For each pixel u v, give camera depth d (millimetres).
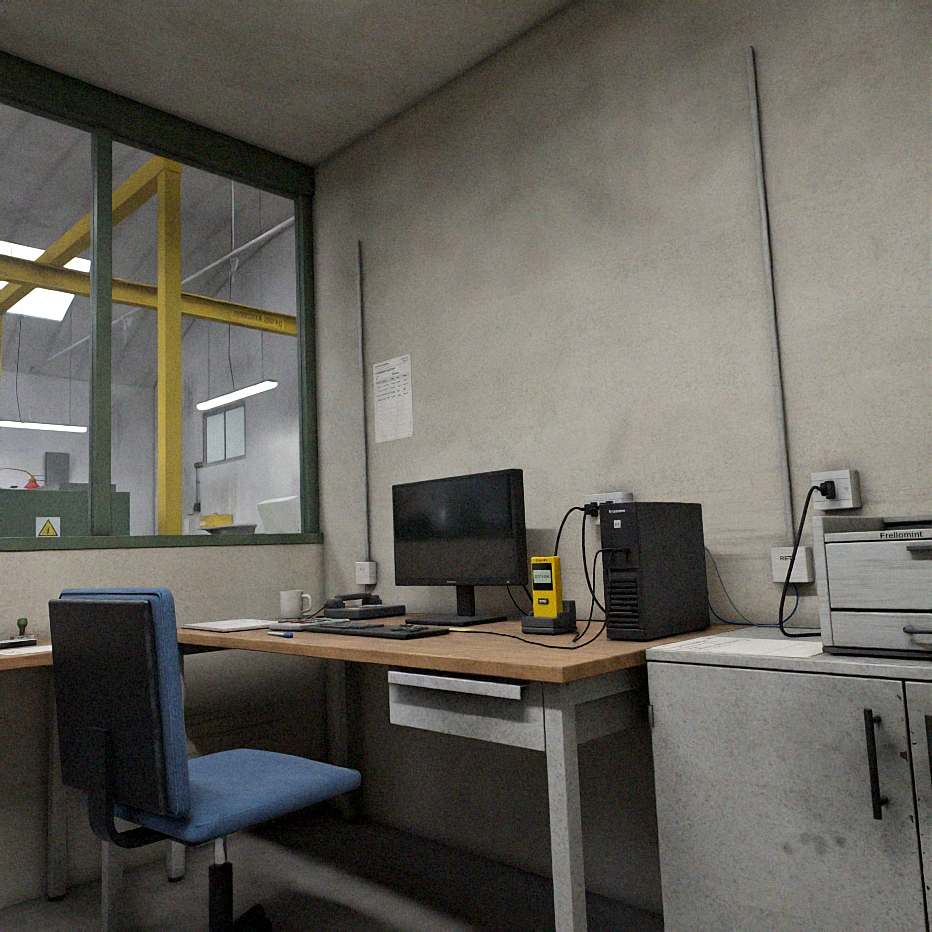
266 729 2869
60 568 2432
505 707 1470
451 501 2302
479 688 1483
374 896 2205
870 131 1752
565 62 2371
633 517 1658
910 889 1184
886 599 1278
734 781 1383
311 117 2915
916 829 1184
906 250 1690
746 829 1364
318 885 2296
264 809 1594
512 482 2142
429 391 2730
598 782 2175
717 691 1412
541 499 2360
